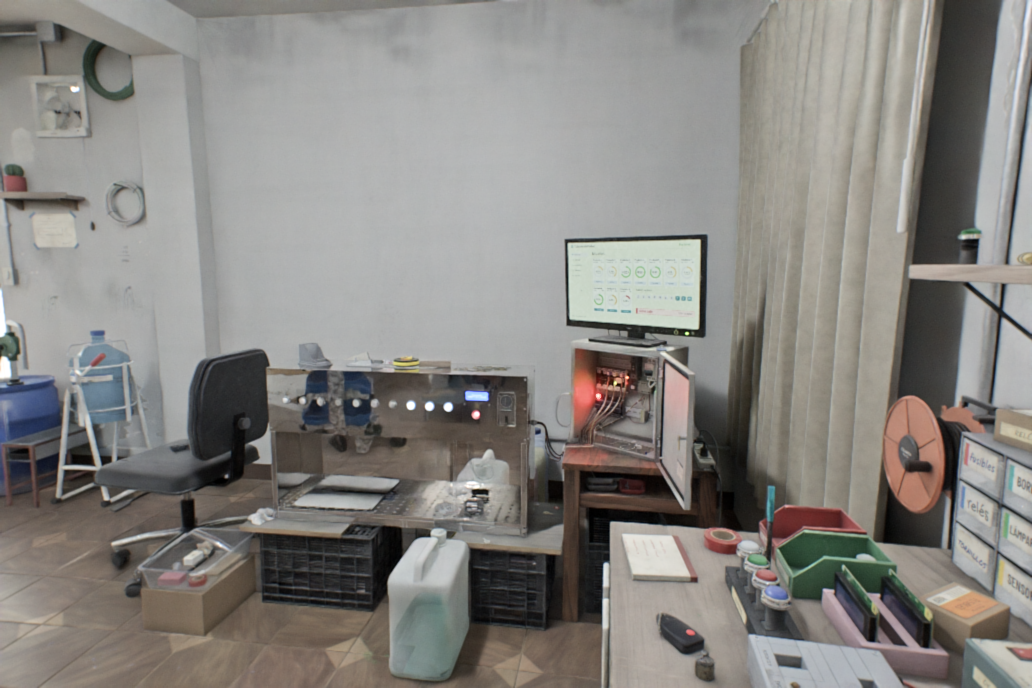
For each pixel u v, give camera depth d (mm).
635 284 2201
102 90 3383
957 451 1027
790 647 648
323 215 3321
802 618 778
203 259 3367
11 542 2842
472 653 2013
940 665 673
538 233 3143
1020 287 1017
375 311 3346
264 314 3456
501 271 3201
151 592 2134
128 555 2619
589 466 2089
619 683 656
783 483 1945
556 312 3182
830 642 731
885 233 1243
